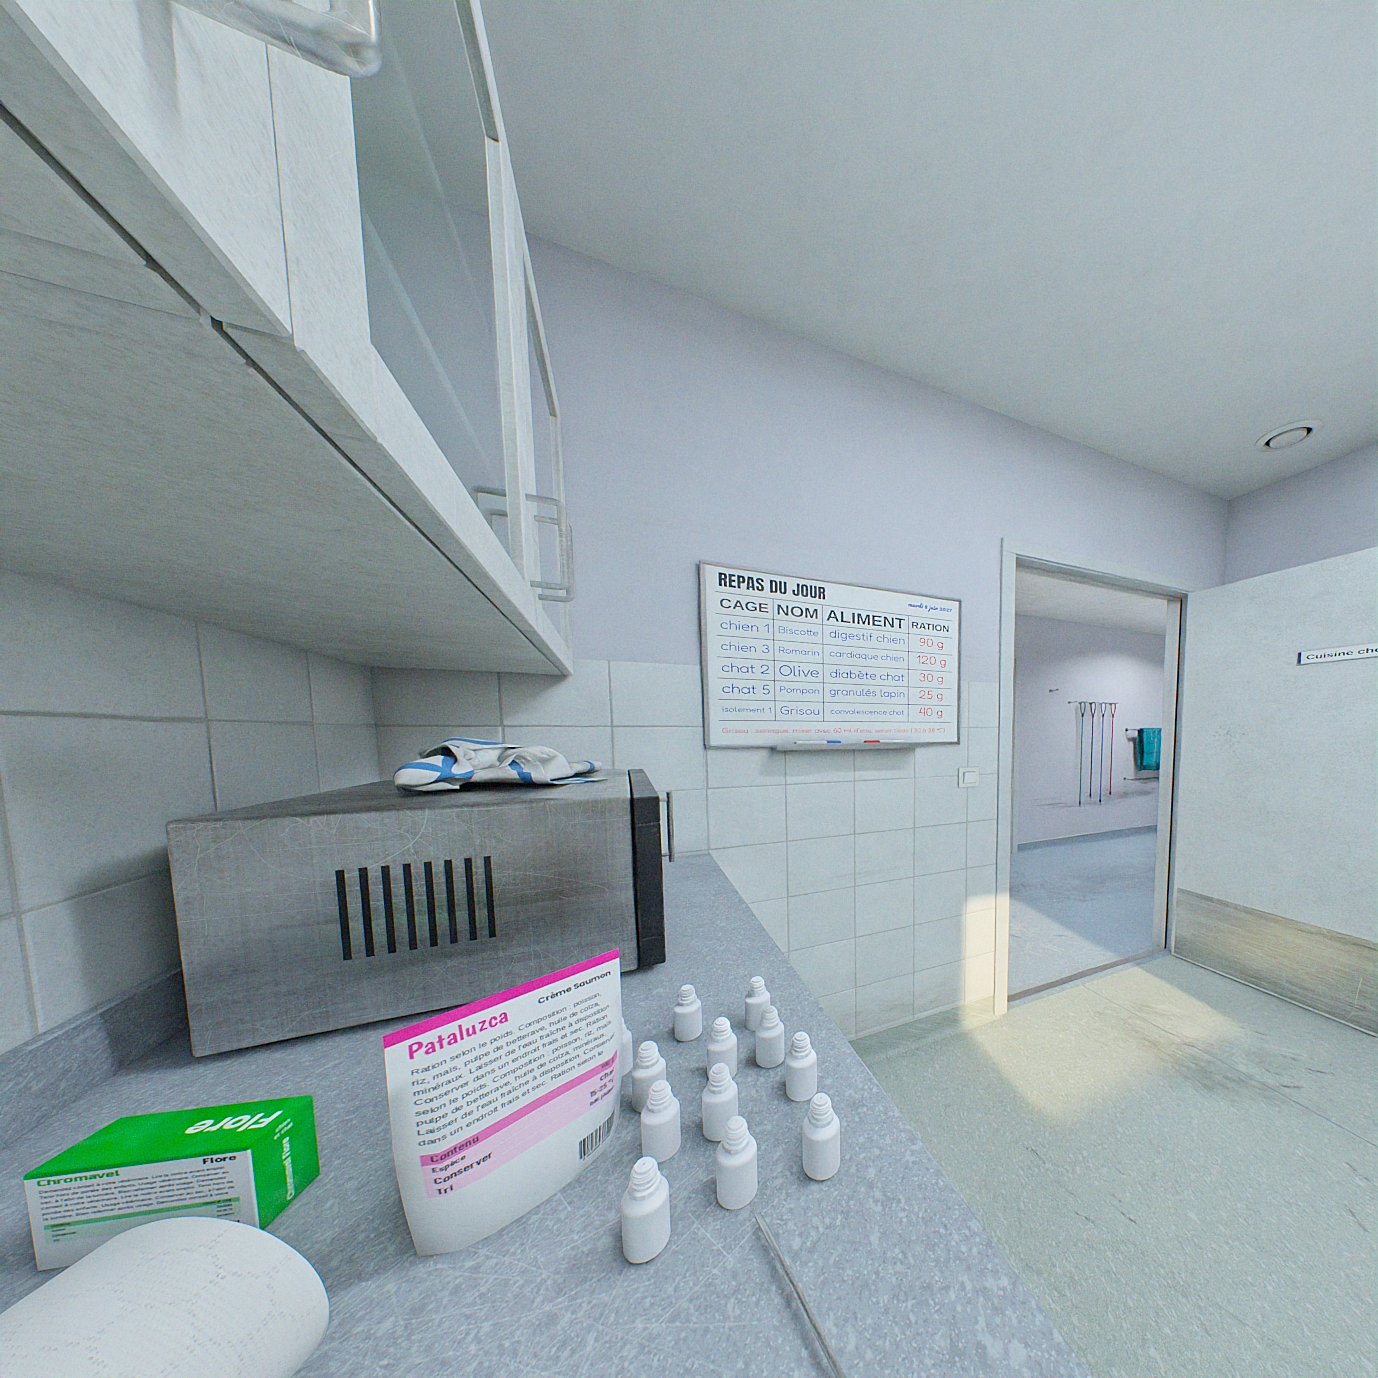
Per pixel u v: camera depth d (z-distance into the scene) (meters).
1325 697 1.564
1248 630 1.748
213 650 0.534
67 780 0.389
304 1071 0.407
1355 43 0.680
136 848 0.441
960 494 1.418
